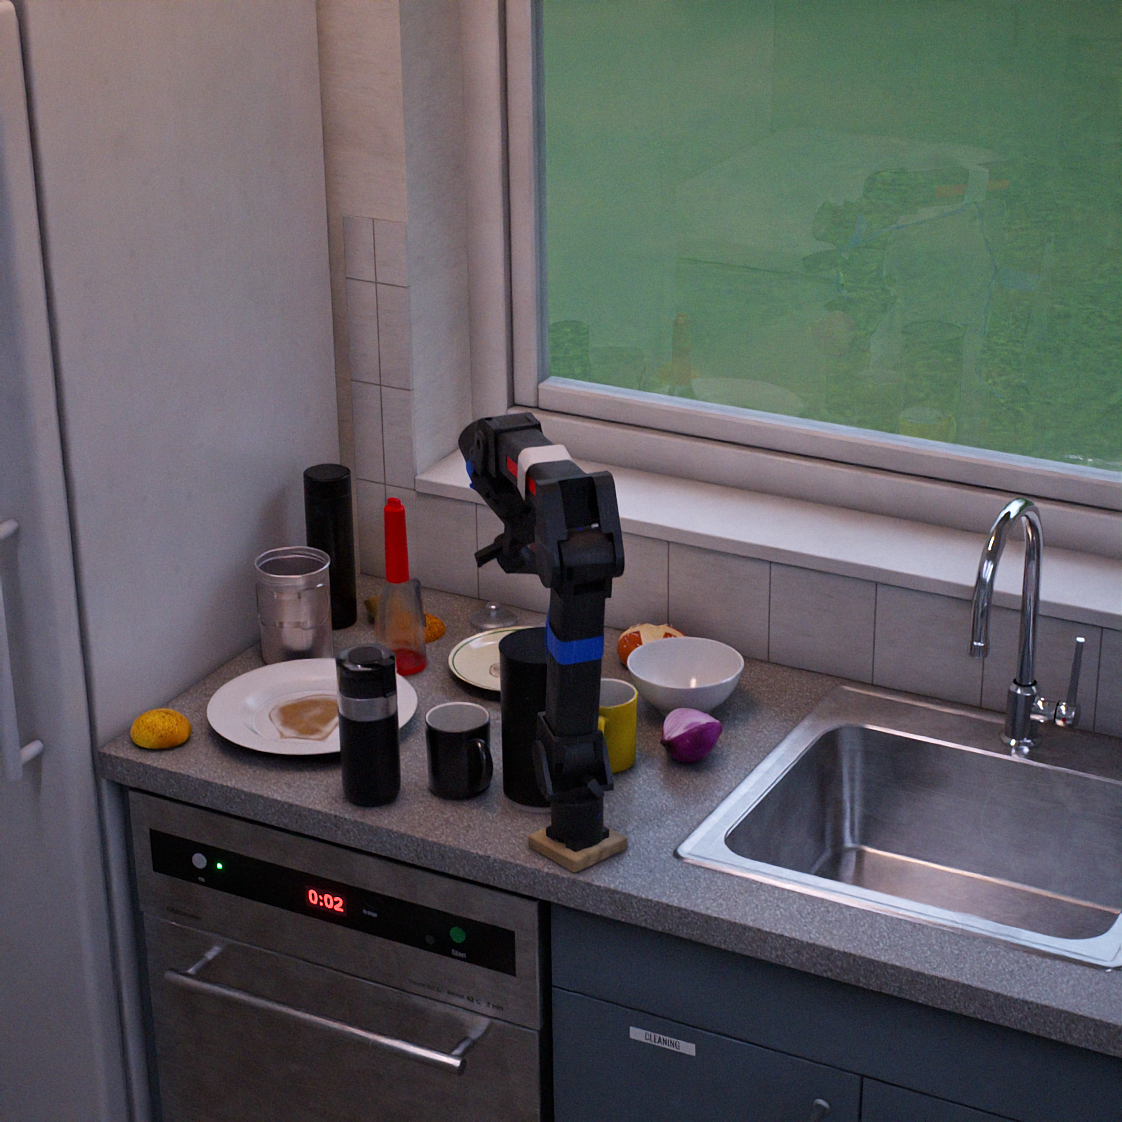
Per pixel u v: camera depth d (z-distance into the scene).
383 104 3.346
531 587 3.516
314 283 3.413
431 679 3.337
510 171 3.492
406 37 3.309
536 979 2.979
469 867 2.937
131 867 3.274
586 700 2.833
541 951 2.971
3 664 3.030
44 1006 3.317
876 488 3.381
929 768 3.173
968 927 2.753
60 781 3.140
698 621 3.402
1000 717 3.209
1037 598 3.064
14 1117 3.435
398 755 3.020
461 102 3.465
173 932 3.255
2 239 2.852
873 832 3.241
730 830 2.962
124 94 2.975
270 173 3.272
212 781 3.088
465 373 3.618
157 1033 3.343
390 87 3.331
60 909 3.230
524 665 2.930
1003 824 3.147
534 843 2.919
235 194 3.212
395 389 3.502
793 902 2.813
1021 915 3.100
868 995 2.777
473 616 3.501
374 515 3.603
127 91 2.979
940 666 3.246
